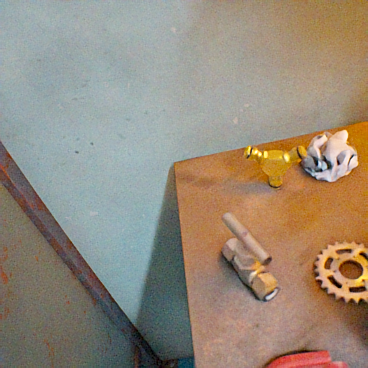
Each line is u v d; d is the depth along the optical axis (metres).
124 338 0.877
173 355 1.113
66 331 0.594
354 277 0.346
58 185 0.567
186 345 1.064
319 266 0.358
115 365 0.775
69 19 0.394
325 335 0.312
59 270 0.622
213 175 0.493
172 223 0.658
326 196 0.427
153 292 0.824
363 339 0.302
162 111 0.492
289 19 0.418
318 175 0.447
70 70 0.437
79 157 0.533
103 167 0.551
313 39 0.438
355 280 0.338
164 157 0.549
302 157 0.402
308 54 0.452
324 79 0.479
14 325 0.456
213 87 0.474
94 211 0.617
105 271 0.747
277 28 0.425
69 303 0.630
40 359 0.495
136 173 0.566
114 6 0.390
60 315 0.587
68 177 0.558
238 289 0.364
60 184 0.566
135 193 0.596
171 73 0.454
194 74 0.458
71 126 0.494
